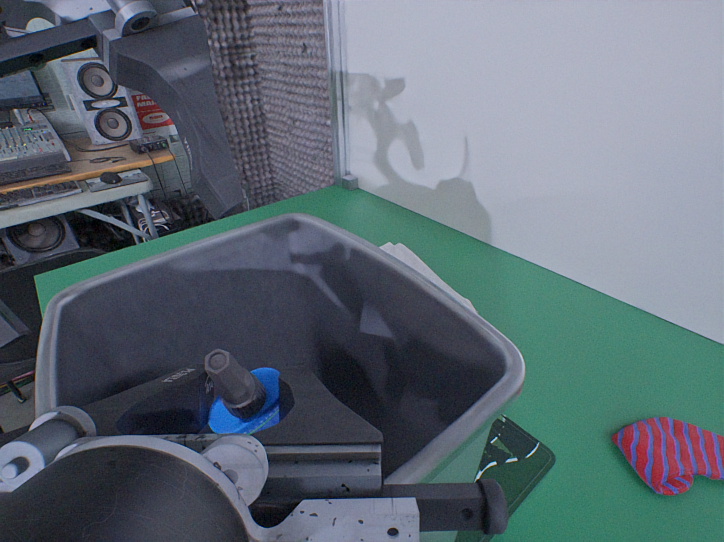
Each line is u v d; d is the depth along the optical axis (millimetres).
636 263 693
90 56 2030
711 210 585
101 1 160
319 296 405
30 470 95
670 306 677
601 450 490
